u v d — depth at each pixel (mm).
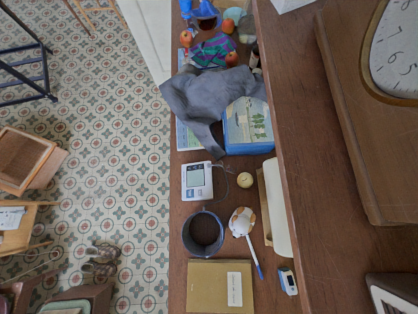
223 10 847
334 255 183
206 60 741
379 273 168
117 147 1635
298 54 255
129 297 1300
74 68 1908
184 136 648
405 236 185
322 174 206
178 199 611
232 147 554
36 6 2169
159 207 1469
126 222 1447
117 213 1470
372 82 174
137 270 1346
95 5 2150
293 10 278
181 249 566
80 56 1950
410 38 145
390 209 165
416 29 141
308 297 174
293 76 245
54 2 2180
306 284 177
